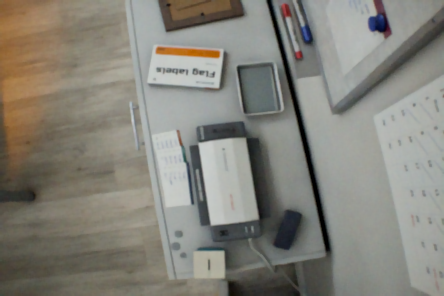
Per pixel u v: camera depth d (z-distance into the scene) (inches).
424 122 15.89
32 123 72.92
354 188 28.58
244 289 66.86
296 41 29.31
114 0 76.83
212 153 38.04
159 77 41.62
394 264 22.93
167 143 41.10
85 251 68.63
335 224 36.07
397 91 18.70
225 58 42.54
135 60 42.92
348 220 31.56
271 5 45.17
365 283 29.44
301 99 40.45
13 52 75.60
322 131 34.70
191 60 41.84
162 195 40.24
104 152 71.58
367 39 19.77
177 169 40.56
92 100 73.32
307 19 29.71
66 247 68.82
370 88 21.99
